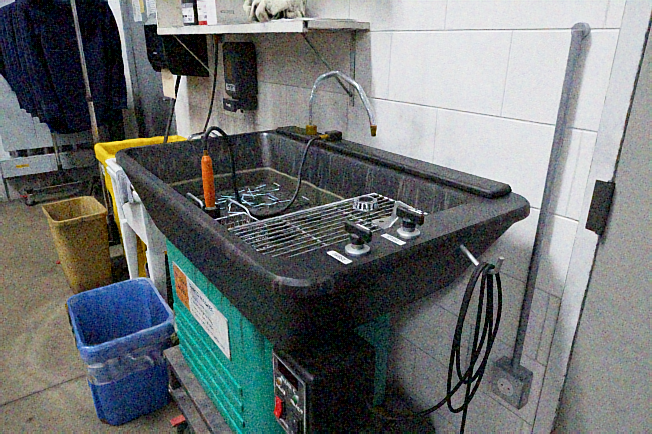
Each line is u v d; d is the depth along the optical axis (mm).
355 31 1481
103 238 2563
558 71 993
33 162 4075
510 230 1174
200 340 1327
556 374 1137
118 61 2805
